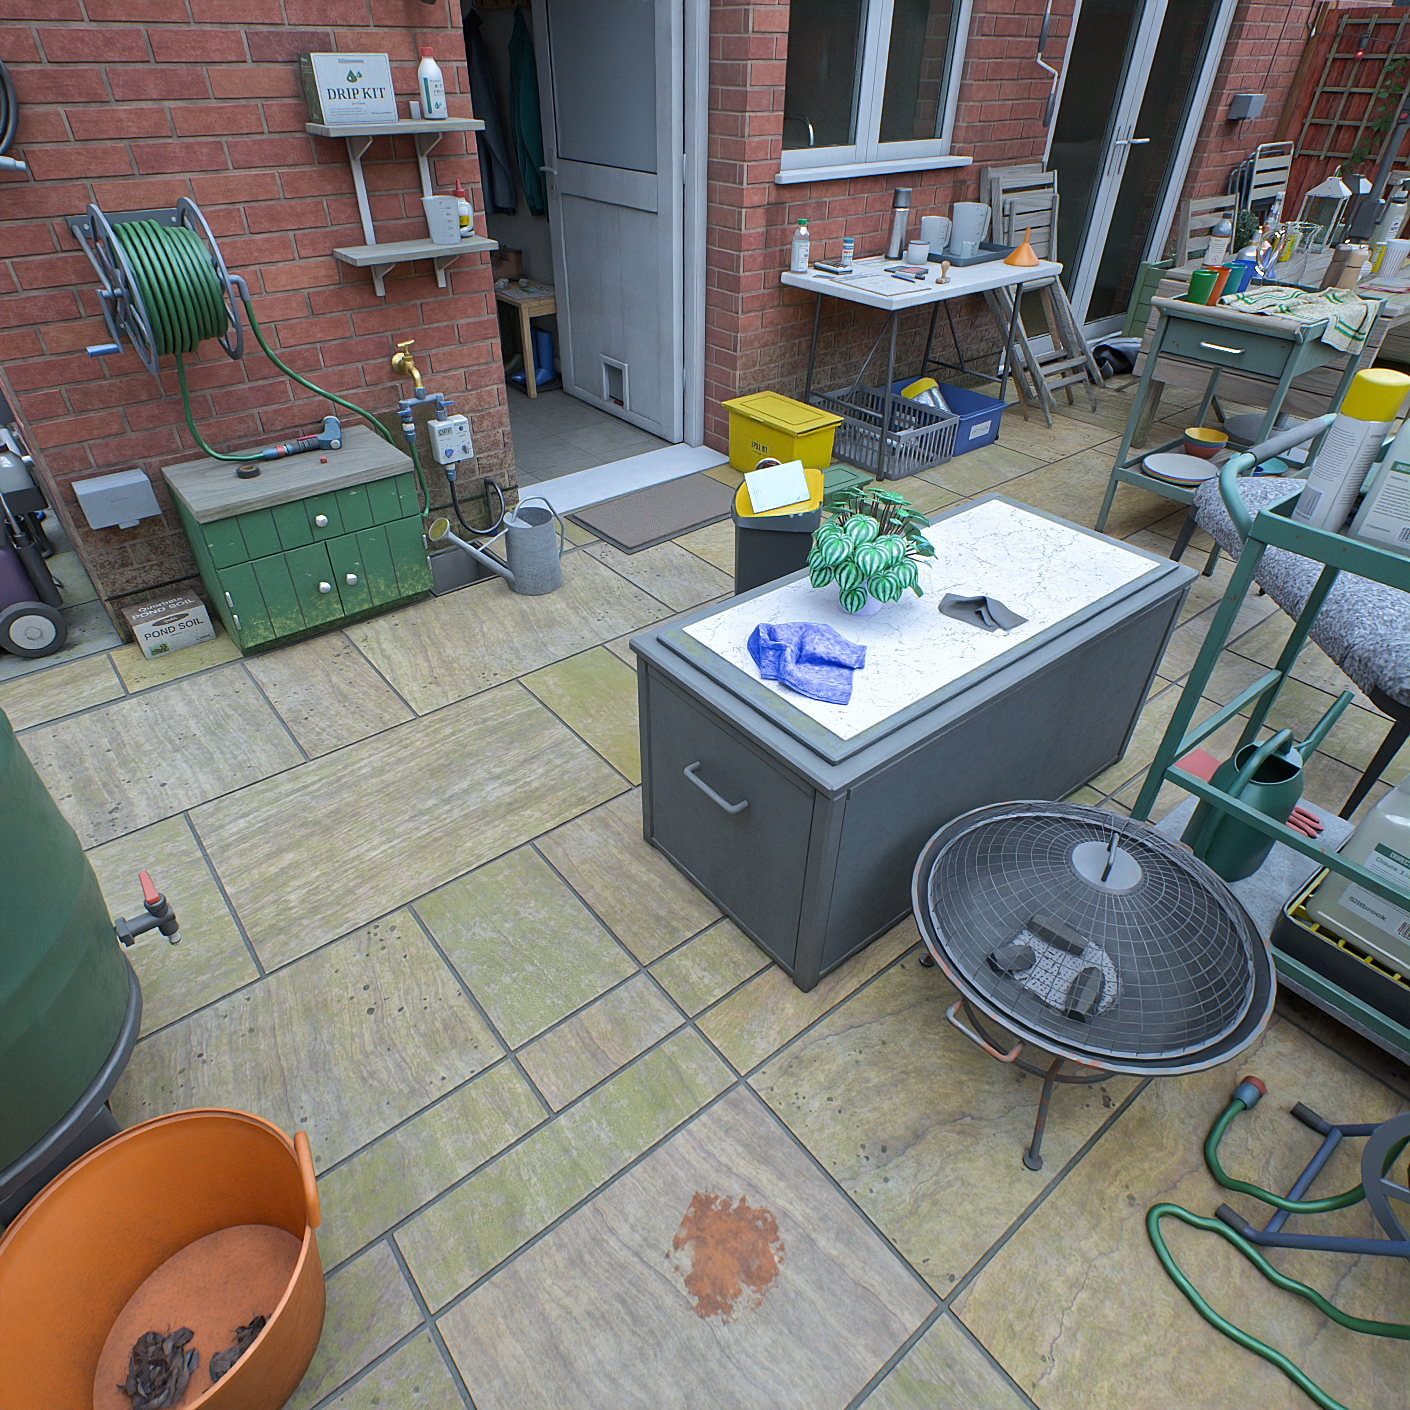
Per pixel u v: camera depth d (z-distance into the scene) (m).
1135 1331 1.270
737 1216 1.388
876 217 3.769
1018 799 1.946
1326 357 2.807
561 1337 1.259
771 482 2.355
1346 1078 1.583
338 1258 1.340
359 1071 1.582
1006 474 3.801
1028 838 1.647
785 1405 1.198
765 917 1.727
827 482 3.517
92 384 2.341
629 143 3.565
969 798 1.765
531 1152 1.469
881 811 1.540
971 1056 1.612
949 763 1.623
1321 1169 1.455
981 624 1.725
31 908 1.060
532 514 2.951
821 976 1.721
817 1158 1.463
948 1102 1.542
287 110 2.320
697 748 1.687
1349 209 5.348
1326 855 1.441
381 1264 1.333
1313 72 5.247
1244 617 2.859
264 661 2.626
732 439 3.762
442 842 2.036
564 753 2.293
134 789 2.175
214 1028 1.650
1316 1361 1.243
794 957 1.696
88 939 1.170
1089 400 4.434
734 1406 1.197
